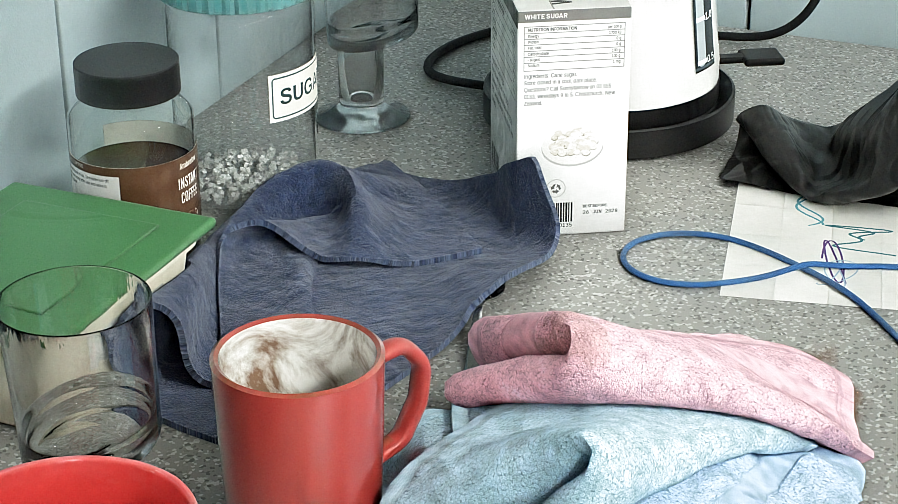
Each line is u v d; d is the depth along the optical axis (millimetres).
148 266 1084
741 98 1482
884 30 1589
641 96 1370
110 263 1088
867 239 1261
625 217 1295
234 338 954
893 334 1141
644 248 1253
